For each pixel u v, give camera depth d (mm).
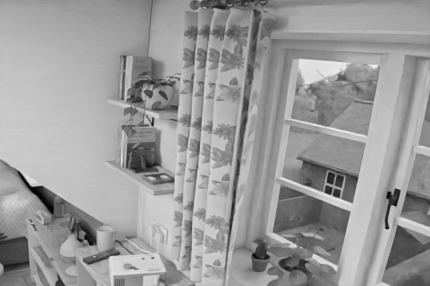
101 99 1777
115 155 1895
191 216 1400
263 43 1172
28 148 1648
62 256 2163
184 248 1423
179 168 1428
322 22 1055
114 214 1979
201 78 1267
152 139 1762
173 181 1591
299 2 1111
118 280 1532
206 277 1315
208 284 1319
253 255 1544
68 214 2815
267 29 1168
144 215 1999
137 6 1748
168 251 1832
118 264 1606
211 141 1262
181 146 1404
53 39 1583
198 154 1343
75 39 1635
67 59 1640
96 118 1789
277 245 1395
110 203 1949
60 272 2050
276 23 1189
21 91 1568
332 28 1031
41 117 1645
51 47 1588
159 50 1757
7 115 1562
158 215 1880
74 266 2109
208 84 1219
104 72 1750
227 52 1158
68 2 1573
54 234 2481
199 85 1271
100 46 1706
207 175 1290
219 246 1284
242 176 1246
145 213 1988
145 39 1817
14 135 1599
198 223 1332
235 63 1168
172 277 1692
